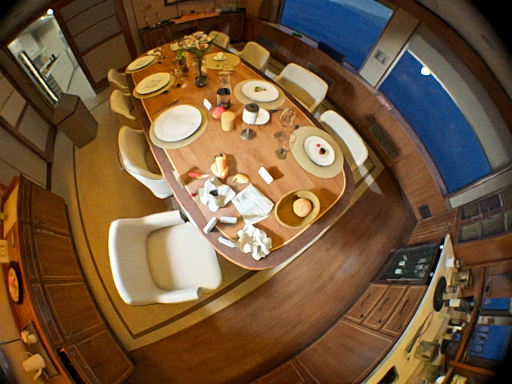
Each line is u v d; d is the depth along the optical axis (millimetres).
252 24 2164
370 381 424
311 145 1000
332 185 942
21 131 773
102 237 1396
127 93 1257
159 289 911
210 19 1857
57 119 1034
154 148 912
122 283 635
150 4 1170
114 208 1503
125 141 869
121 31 1313
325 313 1384
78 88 2131
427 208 1479
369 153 2044
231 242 741
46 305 496
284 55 2275
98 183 1559
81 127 1407
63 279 836
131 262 778
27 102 806
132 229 830
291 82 1410
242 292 1409
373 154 2052
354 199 1783
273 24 1973
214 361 1157
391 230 1720
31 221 679
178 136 929
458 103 598
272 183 907
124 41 1527
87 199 1487
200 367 1115
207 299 1361
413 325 536
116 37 1354
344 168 990
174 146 921
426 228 1377
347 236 1643
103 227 1428
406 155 1677
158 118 954
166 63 1214
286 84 1453
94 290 1205
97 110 1900
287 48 2108
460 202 995
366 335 822
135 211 1523
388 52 1014
